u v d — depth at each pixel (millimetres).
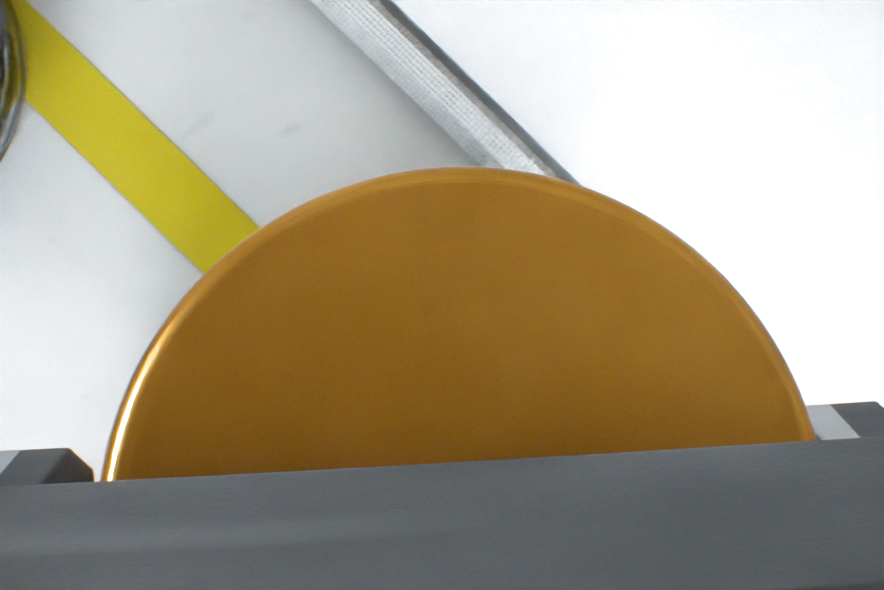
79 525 123
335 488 126
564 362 173
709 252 394
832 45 399
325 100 390
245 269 171
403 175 173
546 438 173
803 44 399
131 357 383
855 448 128
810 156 397
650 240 175
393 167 391
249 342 170
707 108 395
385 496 125
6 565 117
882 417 185
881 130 399
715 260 394
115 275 384
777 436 175
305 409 170
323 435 170
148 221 385
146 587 114
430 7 390
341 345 171
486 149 386
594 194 175
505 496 124
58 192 383
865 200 398
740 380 175
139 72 387
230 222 386
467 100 386
